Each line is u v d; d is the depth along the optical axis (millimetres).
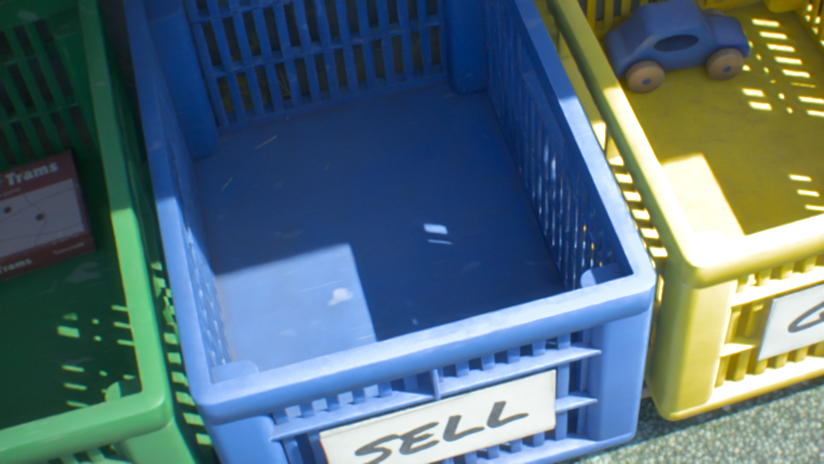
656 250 885
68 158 1078
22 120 1049
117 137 871
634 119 875
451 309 1023
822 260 1047
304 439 957
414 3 1185
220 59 1163
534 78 978
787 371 973
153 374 762
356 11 1170
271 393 759
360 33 1087
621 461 1068
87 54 917
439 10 1093
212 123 1082
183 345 774
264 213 1079
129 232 824
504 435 886
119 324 1016
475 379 828
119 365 994
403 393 822
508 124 1096
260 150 1119
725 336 908
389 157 1113
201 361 767
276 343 1005
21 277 1043
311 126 1134
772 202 1081
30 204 1049
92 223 1075
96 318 1019
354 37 1094
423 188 1093
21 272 1036
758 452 1071
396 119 1138
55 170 1070
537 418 881
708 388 941
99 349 1002
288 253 1055
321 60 1204
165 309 916
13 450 736
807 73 1167
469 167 1106
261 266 1048
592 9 1157
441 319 1017
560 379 871
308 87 1226
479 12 1070
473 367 992
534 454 935
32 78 1018
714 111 1140
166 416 764
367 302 1027
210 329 862
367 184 1096
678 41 1140
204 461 866
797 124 1131
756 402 1098
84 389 981
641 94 1152
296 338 1008
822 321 914
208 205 1085
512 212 1078
